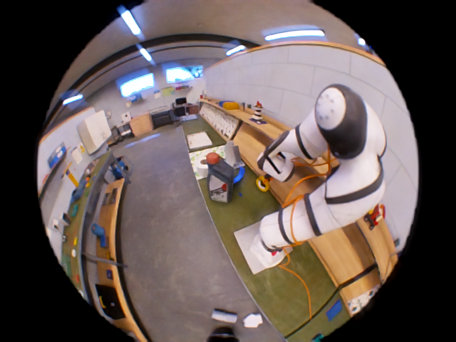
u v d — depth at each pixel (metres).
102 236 0.684
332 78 0.239
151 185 1.851
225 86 1.292
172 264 0.949
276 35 0.848
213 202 0.735
